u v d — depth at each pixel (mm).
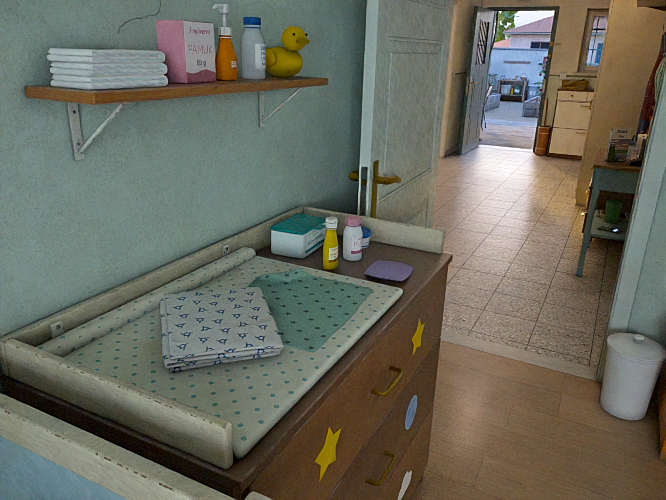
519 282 3701
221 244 1489
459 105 8292
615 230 3755
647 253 2348
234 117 1482
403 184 2222
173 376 977
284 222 1657
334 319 1197
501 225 4918
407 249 1707
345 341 1111
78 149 1065
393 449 1483
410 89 2085
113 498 739
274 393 937
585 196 5574
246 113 1526
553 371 2673
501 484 1964
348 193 2218
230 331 1057
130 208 1216
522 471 2028
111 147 1141
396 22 1830
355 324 1180
